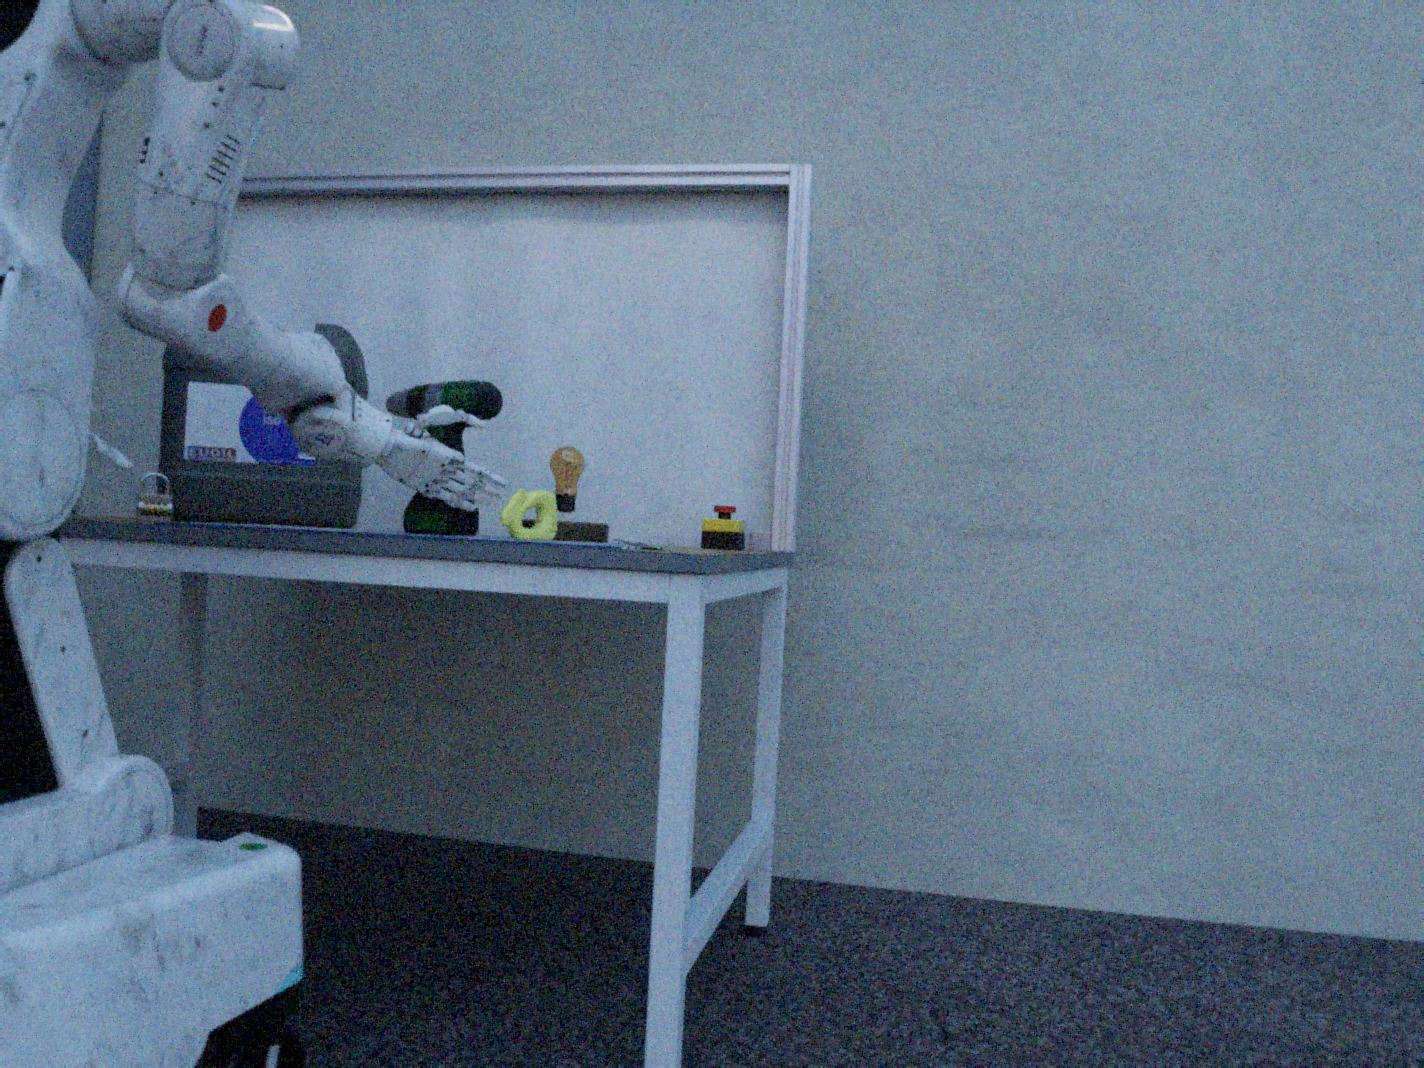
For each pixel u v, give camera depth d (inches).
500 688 109.24
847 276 102.98
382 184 94.11
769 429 90.18
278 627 114.30
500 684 109.25
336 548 61.05
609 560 58.30
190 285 46.21
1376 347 93.66
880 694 101.77
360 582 61.19
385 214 96.11
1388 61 93.73
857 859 101.94
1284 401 95.12
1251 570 95.47
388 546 60.50
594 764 107.17
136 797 49.91
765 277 90.35
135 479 118.11
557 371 93.06
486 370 94.30
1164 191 97.39
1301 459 94.77
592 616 107.44
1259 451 95.48
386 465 63.76
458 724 110.08
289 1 115.32
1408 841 92.50
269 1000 48.42
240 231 98.46
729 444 90.53
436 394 69.54
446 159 111.33
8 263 42.29
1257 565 95.37
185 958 43.64
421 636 111.03
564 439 92.86
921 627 101.12
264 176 96.10
